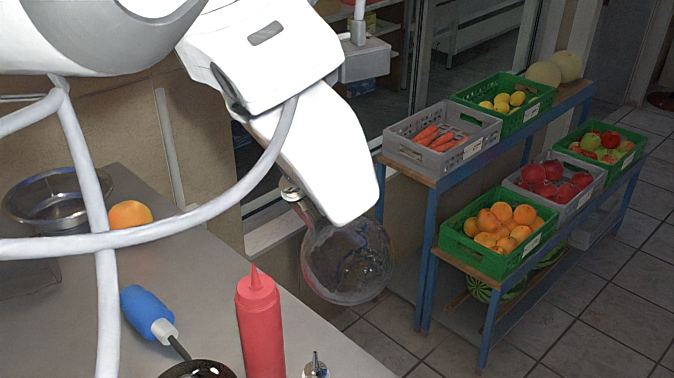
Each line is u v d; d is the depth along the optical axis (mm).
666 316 2300
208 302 869
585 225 2607
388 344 2170
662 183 3112
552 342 2182
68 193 1062
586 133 2546
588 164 2240
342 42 417
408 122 2008
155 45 253
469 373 2061
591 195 2174
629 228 2778
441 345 2168
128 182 1150
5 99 277
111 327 191
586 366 2090
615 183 2290
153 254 963
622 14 3684
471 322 2111
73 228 981
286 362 775
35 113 242
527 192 2077
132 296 814
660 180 3137
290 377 755
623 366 2092
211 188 1530
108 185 1013
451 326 2094
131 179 1159
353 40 412
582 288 2429
